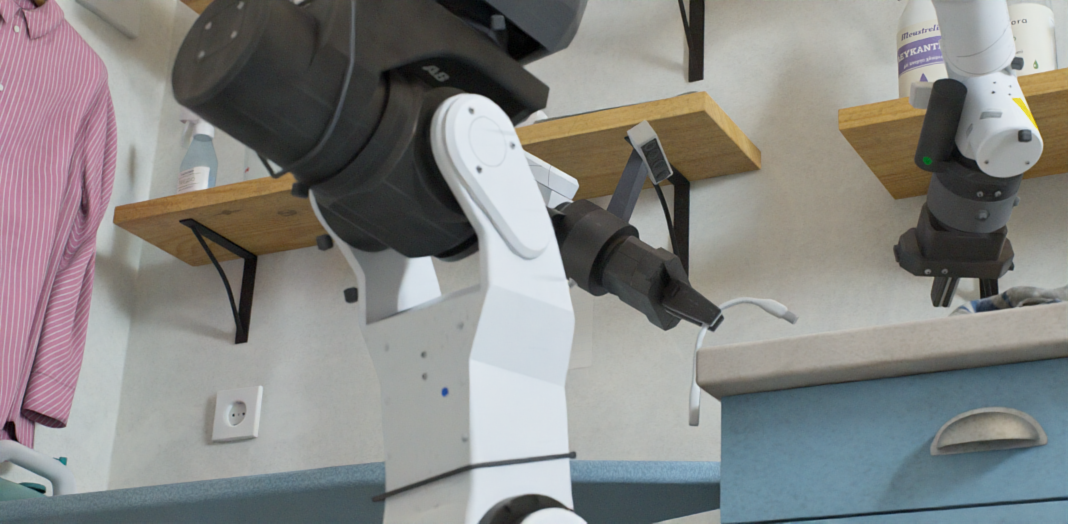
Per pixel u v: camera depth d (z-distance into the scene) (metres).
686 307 1.808
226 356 2.755
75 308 2.643
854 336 1.590
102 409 2.788
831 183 2.370
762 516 1.603
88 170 2.708
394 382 1.397
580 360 2.450
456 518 1.313
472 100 1.363
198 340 2.794
